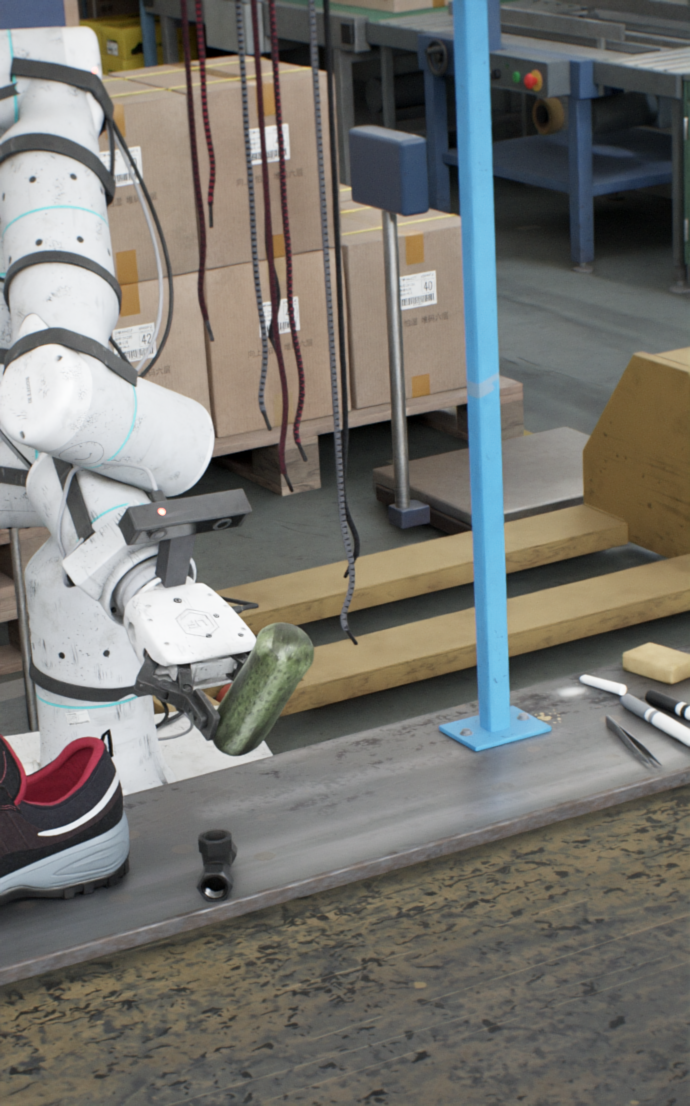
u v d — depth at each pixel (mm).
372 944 2253
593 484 5463
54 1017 2168
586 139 7726
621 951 2212
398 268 5469
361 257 5967
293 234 5869
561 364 6900
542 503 5555
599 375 6775
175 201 5713
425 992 2167
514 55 7789
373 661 4743
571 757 2598
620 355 6946
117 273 5695
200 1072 2069
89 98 2648
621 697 2705
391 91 8760
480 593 2614
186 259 5764
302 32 9032
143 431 2527
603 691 2753
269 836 2471
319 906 2327
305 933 2280
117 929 2310
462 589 5324
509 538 5337
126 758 2837
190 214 5738
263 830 2484
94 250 2548
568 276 7829
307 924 2296
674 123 7402
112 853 2377
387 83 8745
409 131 9024
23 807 2329
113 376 2508
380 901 2329
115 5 10994
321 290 5940
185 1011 2163
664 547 5285
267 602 5073
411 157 5297
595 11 8593
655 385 5189
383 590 5146
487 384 2534
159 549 2503
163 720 2932
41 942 2296
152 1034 2130
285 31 9137
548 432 6039
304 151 5823
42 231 2541
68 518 2584
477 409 2542
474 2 2407
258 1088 2040
